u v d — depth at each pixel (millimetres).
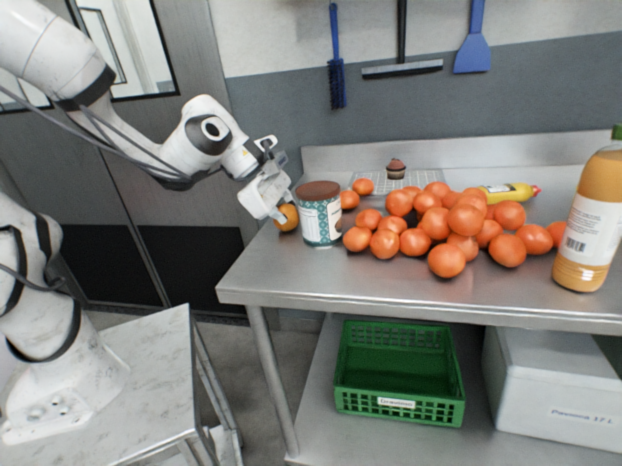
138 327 835
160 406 627
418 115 1041
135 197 1556
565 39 863
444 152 1043
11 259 472
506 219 601
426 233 620
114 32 2561
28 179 1665
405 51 962
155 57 2882
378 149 1087
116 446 567
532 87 934
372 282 585
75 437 590
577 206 465
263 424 1284
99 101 523
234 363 1566
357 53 994
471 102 988
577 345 876
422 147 1051
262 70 1084
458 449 951
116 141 587
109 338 811
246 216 1390
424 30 926
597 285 493
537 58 897
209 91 1208
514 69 922
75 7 1189
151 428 589
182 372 693
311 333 1679
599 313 465
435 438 984
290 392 1395
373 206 872
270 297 603
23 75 455
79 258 1886
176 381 674
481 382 1128
